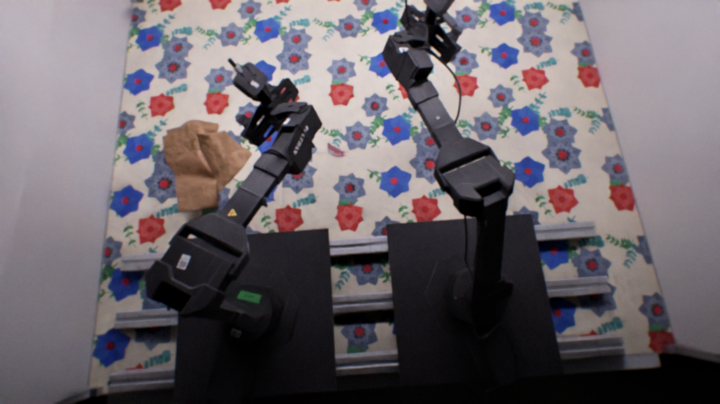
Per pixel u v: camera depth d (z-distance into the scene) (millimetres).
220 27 1131
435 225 907
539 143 1010
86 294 882
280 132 607
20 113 741
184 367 828
